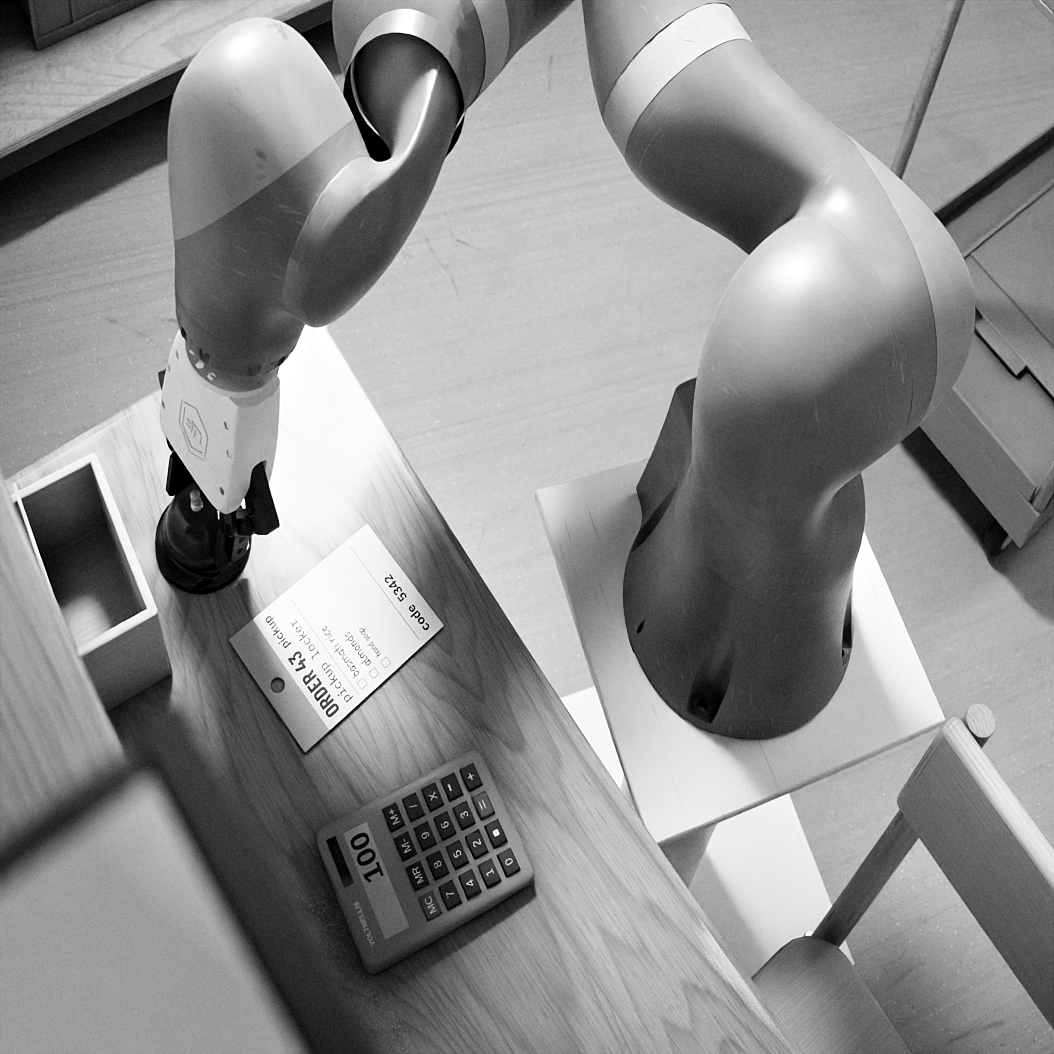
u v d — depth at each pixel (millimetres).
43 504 958
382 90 937
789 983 1243
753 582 1126
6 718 418
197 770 135
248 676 997
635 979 944
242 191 802
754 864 1760
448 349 2126
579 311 2235
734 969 966
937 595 2091
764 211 1076
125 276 2041
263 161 802
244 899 129
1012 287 2205
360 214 832
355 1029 125
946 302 1024
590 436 2102
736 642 1178
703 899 1715
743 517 1052
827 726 1265
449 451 2022
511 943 937
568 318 2221
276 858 924
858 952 1735
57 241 2042
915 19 2902
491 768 1010
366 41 919
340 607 1049
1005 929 1017
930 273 1019
